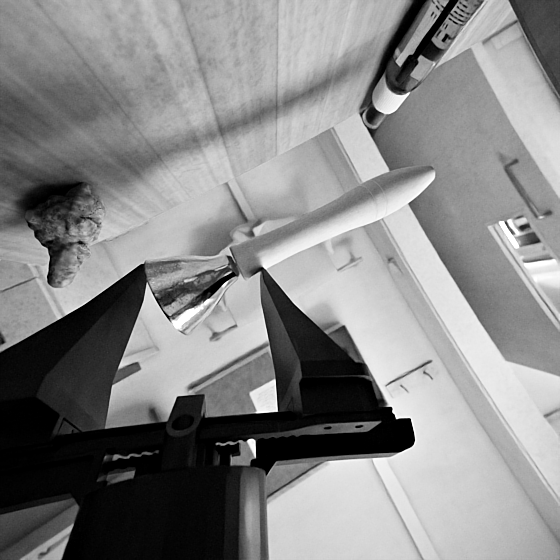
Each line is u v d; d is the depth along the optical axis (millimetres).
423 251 1300
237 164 235
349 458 123
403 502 1392
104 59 121
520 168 1386
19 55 110
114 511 84
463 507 1437
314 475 1428
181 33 126
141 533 80
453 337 1271
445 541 1423
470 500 1440
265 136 219
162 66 133
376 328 1495
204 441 105
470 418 1471
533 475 1276
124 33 117
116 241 1498
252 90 171
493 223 1652
